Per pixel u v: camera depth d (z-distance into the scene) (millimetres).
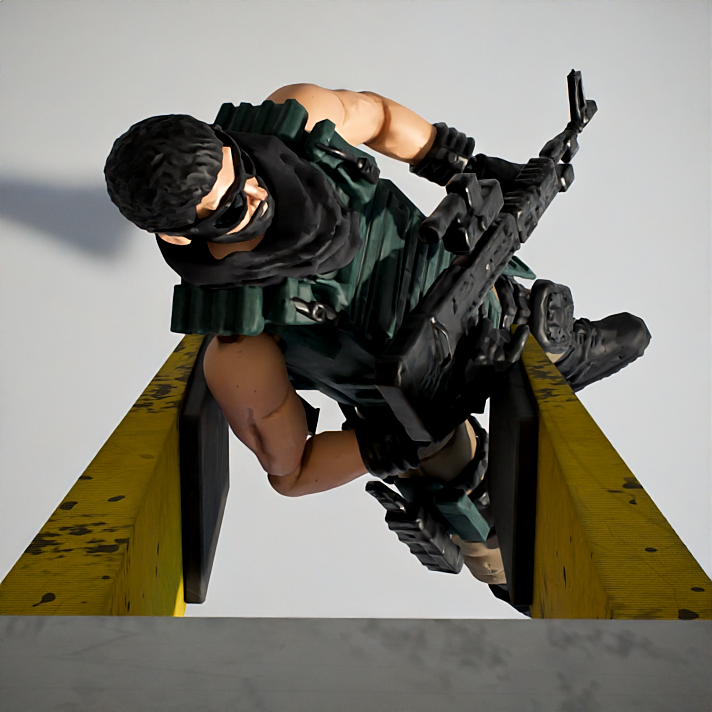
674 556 119
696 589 113
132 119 275
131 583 124
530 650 59
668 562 118
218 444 176
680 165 275
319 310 158
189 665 58
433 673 57
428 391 158
